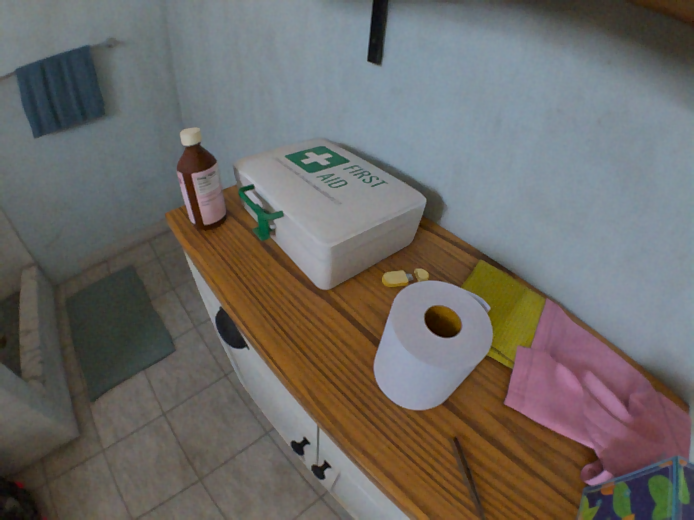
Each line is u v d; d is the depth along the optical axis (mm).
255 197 461
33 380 791
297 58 622
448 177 489
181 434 953
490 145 406
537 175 370
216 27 815
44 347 951
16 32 668
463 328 258
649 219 267
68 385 998
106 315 1292
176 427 970
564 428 258
